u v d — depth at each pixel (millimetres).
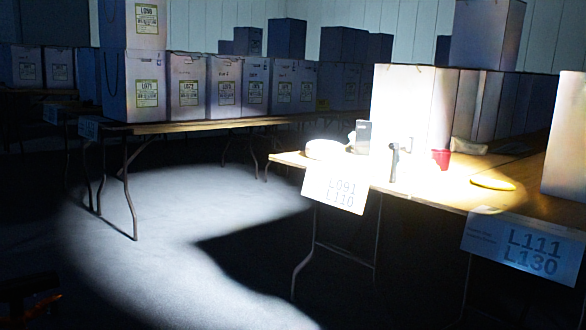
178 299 2051
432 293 2245
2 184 3599
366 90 4146
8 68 4215
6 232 2677
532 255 1155
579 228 1187
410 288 2283
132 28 2425
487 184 1535
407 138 2167
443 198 1395
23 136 5582
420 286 2310
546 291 2337
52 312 1836
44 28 6836
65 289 2080
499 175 1761
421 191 1478
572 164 1446
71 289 2083
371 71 4145
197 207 3324
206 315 1937
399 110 2178
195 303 2027
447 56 5467
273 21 4620
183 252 2547
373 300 2144
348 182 1581
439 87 2079
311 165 1742
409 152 2094
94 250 2505
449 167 1837
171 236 2762
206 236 2794
